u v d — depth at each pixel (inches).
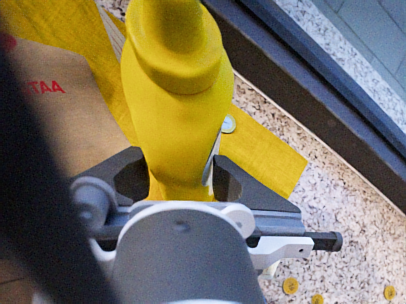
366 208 13.20
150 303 2.15
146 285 2.29
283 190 11.29
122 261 2.69
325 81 9.40
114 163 4.68
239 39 8.34
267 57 8.60
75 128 7.45
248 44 8.39
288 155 11.17
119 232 3.72
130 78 3.95
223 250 2.95
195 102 4.25
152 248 2.61
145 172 5.45
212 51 3.71
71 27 7.51
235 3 7.83
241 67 9.51
